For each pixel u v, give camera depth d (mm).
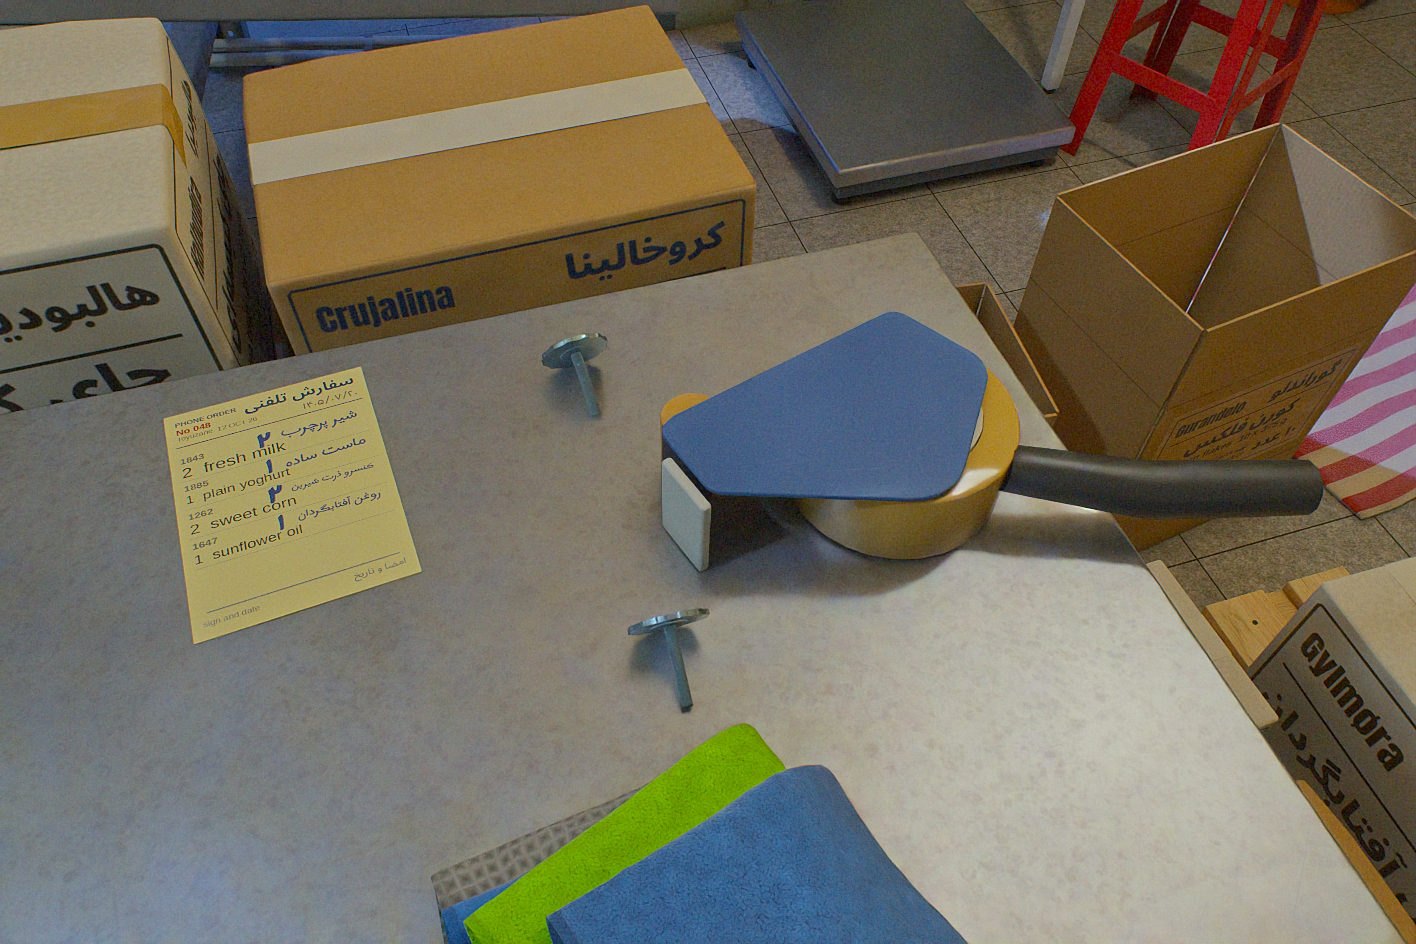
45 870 424
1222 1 2558
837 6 2317
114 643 487
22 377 656
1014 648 492
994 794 449
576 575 514
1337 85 2336
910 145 2002
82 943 408
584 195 714
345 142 747
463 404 582
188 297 653
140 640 489
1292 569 1543
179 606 500
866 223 2022
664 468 492
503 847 420
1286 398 1374
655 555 521
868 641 493
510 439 566
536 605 503
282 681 477
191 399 581
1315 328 1257
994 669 485
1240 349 1208
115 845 431
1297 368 1319
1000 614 503
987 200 2070
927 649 491
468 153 742
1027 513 541
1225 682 483
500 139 752
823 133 2022
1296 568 1544
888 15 2296
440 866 427
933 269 657
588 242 714
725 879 389
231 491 541
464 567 516
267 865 426
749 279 649
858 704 473
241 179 2078
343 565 514
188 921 413
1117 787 451
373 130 756
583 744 460
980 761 458
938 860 431
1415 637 948
